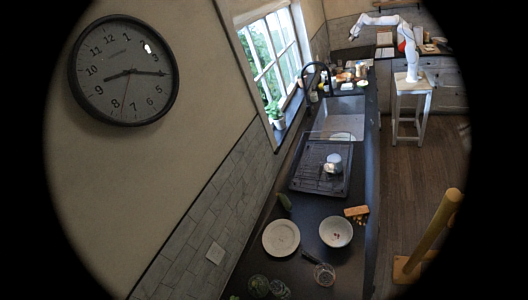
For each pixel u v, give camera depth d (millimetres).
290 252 856
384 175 1966
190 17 657
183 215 656
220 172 811
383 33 2372
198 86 707
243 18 1055
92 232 409
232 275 871
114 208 462
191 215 680
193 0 662
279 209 1080
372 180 1012
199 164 720
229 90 862
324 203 1013
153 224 559
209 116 759
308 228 936
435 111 2314
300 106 1622
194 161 699
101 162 438
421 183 1727
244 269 878
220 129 816
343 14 2509
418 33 2019
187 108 667
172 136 619
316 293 702
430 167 1809
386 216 1636
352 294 651
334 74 2209
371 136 1263
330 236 858
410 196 1680
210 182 762
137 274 503
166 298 572
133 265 495
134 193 511
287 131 1385
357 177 1062
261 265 868
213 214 778
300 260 829
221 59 810
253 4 1141
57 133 350
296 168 1267
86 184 406
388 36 2351
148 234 543
